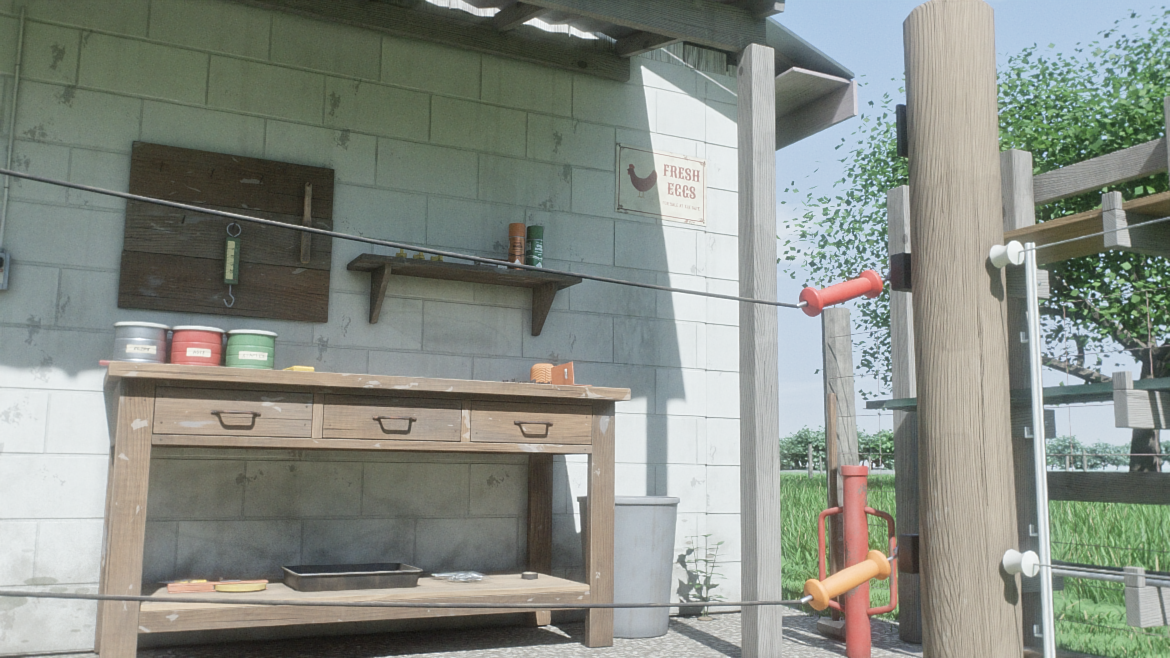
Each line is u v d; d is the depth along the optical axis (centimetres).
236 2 360.0
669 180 433.5
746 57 333.2
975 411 150.2
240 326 347.2
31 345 318.1
